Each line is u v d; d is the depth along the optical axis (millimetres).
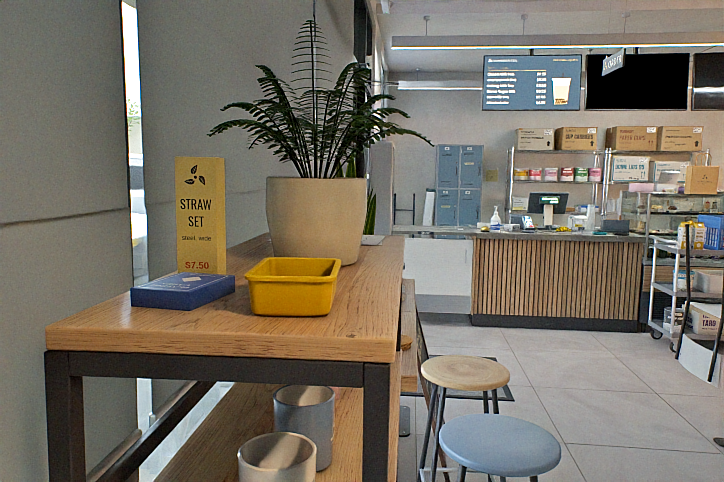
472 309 5367
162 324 500
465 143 7959
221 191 690
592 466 2891
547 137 7446
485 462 1451
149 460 2879
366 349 470
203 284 579
